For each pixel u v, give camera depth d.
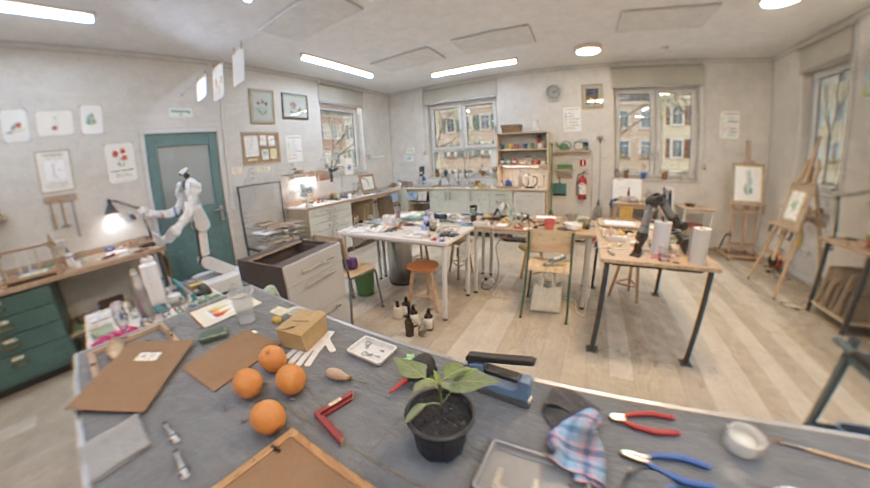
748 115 2.817
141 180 2.552
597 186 4.387
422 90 5.664
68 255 1.720
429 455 0.409
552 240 2.202
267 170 3.958
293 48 3.158
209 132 3.169
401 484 0.377
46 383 1.432
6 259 1.526
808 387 0.985
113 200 2.276
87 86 1.951
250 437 0.459
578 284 2.964
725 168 3.174
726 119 3.015
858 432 0.408
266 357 0.636
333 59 3.732
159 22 1.908
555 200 4.842
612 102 3.931
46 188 1.775
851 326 1.178
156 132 2.614
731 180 3.154
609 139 4.105
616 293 2.638
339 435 0.463
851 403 0.792
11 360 1.249
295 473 0.381
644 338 1.864
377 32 3.007
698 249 1.366
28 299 1.376
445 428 0.406
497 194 4.830
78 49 1.799
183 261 3.032
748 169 2.793
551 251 2.242
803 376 1.063
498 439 0.446
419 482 0.379
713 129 3.160
